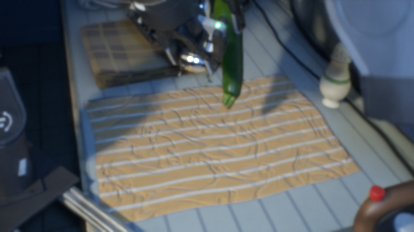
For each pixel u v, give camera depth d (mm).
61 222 1670
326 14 1067
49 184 643
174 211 651
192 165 730
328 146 787
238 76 735
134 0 470
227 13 759
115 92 882
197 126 811
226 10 760
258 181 709
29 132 2062
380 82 221
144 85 908
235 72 735
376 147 795
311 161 754
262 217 654
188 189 687
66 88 2357
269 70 982
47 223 1663
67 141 2028
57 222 1669
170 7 471
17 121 558
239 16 723
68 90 2344
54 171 664
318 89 933
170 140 776
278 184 706
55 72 2473
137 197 668
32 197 622
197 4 506
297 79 959
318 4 1095
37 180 640
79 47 1014
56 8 2648
